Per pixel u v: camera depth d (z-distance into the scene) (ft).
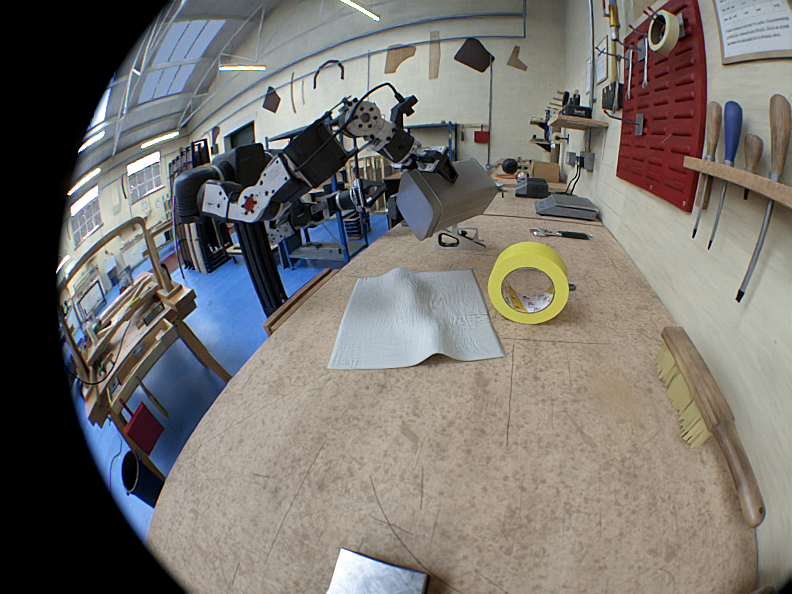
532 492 0.662
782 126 0.350
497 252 2.192
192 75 6.896
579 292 1.684
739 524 0.323
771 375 0.554
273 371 0.996
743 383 0.715
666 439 0.760
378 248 2.250
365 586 0.302
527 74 11.004
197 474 0.409
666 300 1.552
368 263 1.993
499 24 9.486
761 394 0.584
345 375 1.046
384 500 0.612
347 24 9.517
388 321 1.380
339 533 0.477
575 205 3.047
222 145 14.319
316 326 1.314
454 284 1.732
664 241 1.615
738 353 0.792
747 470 0.373
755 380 0.643
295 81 11.682
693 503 0.497
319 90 12.176
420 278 1.780
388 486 0.657
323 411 0.869
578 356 1.191
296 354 1.115
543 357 1.191
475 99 12.156
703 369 0.780
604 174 3.036
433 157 1.196
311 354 1.129
